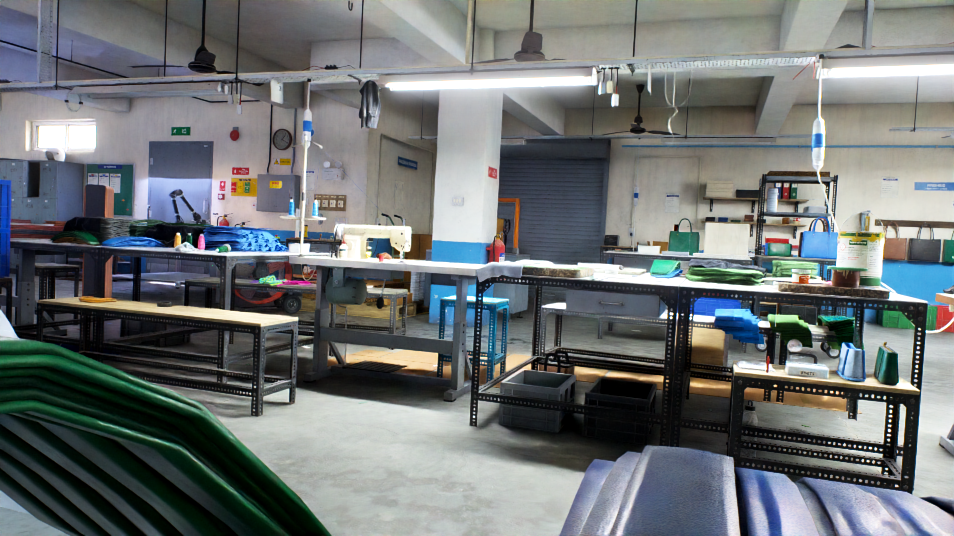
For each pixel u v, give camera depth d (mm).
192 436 177
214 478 179
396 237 4146
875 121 9490
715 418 3761
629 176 10627
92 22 6282
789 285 2912
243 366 4543
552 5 6172
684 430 3483
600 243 10713
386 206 9785
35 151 11225
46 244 4366
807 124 9776
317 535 220
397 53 7411
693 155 10304
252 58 8426
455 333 3910
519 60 4619
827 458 2800
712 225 6760
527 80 3811
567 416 3580
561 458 2937
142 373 3601
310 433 3122
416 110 10545
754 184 10028
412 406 3702
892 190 9438
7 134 11431
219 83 4525
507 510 2346
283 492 200
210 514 219
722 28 6304
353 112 9239
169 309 3703
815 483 225
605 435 3235
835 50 3306
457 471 2712
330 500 2359
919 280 9357
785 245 6245
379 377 4242
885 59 3205
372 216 9406
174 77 4647
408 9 5403
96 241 4335
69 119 10963
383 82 4062
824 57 3340
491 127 7120
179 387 3876
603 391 3602
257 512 193
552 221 11009
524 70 3796
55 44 8425
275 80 4387
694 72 6450
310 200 9496
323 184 9420
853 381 2556
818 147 3265
